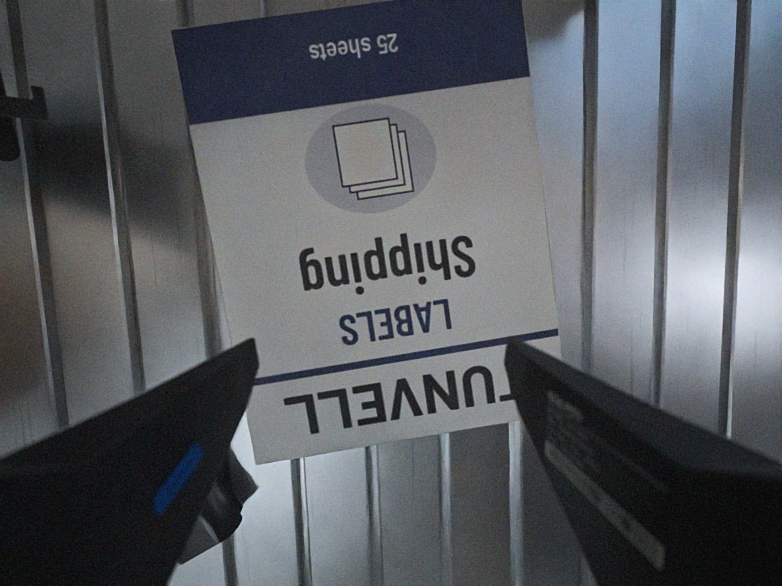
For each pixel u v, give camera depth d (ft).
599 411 0.220
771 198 0.847
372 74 0.733
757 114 0.828
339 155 0.744
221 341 0.819
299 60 0.724
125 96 0.765
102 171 0.776
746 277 0.861
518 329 0.793
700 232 0.846
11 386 0.808
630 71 0.807
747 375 0.883
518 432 0.884
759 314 0.871
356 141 0.743
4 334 0.797
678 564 0.174
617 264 0.844
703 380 0.879
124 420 0.214
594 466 0.227
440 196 0.760
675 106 0.818
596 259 0.841
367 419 0.796
